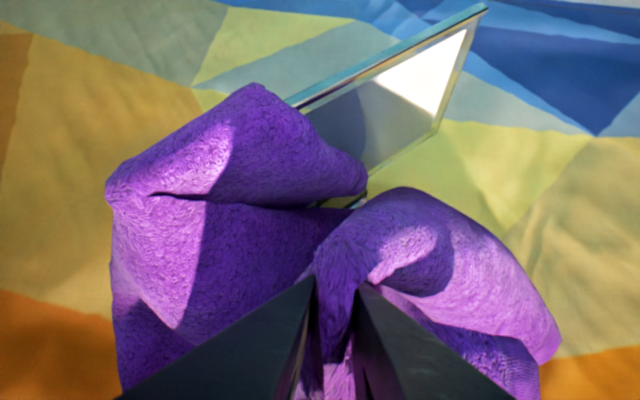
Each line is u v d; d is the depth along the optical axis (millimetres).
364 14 394
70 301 220
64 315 216
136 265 140
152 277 141
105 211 254
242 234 158
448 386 56
